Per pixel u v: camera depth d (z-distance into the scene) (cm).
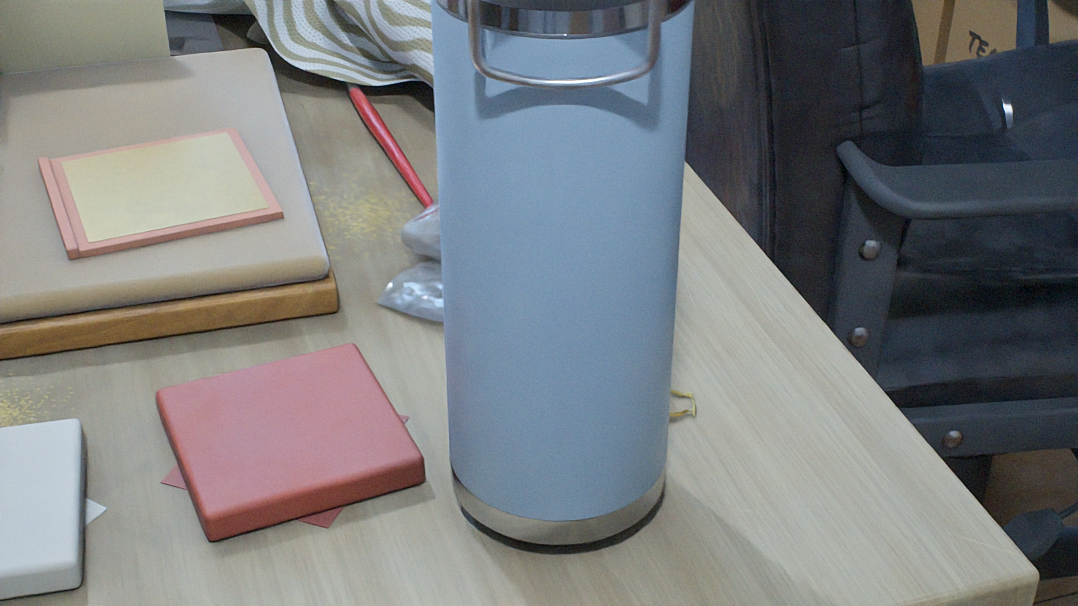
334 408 58.6
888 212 98.4
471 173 45.9
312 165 78.0
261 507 54.1
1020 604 53.7
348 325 65.8
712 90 117.2
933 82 143.7
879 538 54.6
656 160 45.8
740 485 57.0
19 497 54.1
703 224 73.2
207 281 64.1
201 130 75.1
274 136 74.6
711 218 73.7
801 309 67.1
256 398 59.1
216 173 70.5
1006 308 111.8
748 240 72.0
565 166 44.5
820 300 103.7
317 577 52.8
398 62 82.5
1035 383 110.5
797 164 97.5
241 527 54.2
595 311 47.6
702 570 53.2
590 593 52.2
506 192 45.4
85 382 62.2
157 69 81.0
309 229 67.2
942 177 97.2
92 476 57.2
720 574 53.0
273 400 59.0
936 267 120.8
